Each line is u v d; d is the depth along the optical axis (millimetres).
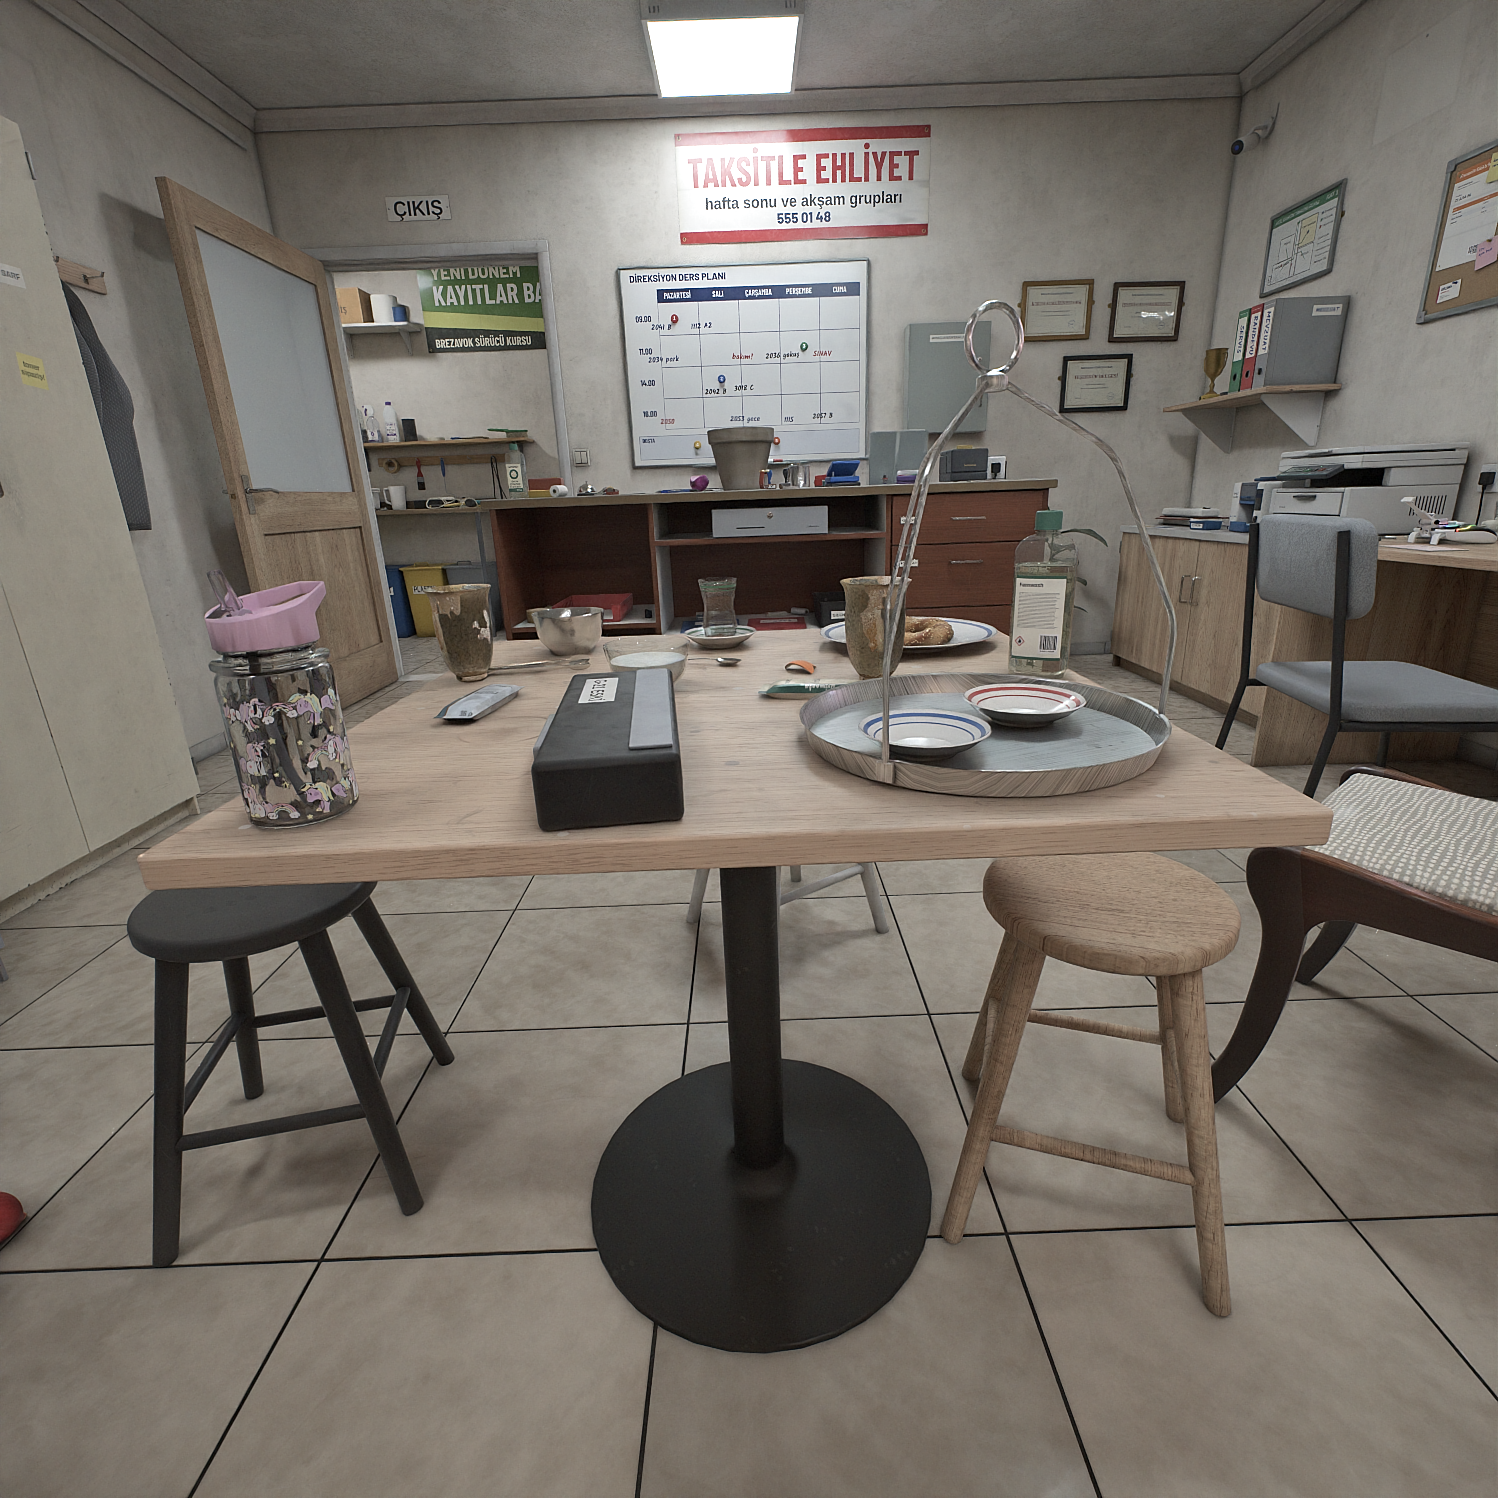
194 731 3066
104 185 2728
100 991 1608
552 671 1026
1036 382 3962
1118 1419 809
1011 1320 909
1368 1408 811
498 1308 944
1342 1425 797
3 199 1921
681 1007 1488
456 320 5481
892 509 2722
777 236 3745
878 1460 782
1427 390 2690
